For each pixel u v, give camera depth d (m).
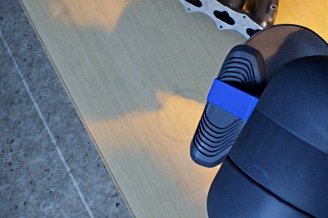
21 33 1.906
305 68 0.307
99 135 0.962
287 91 0.304
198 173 0.929
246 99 0.455
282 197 0.296
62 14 1.039
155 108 0.969
